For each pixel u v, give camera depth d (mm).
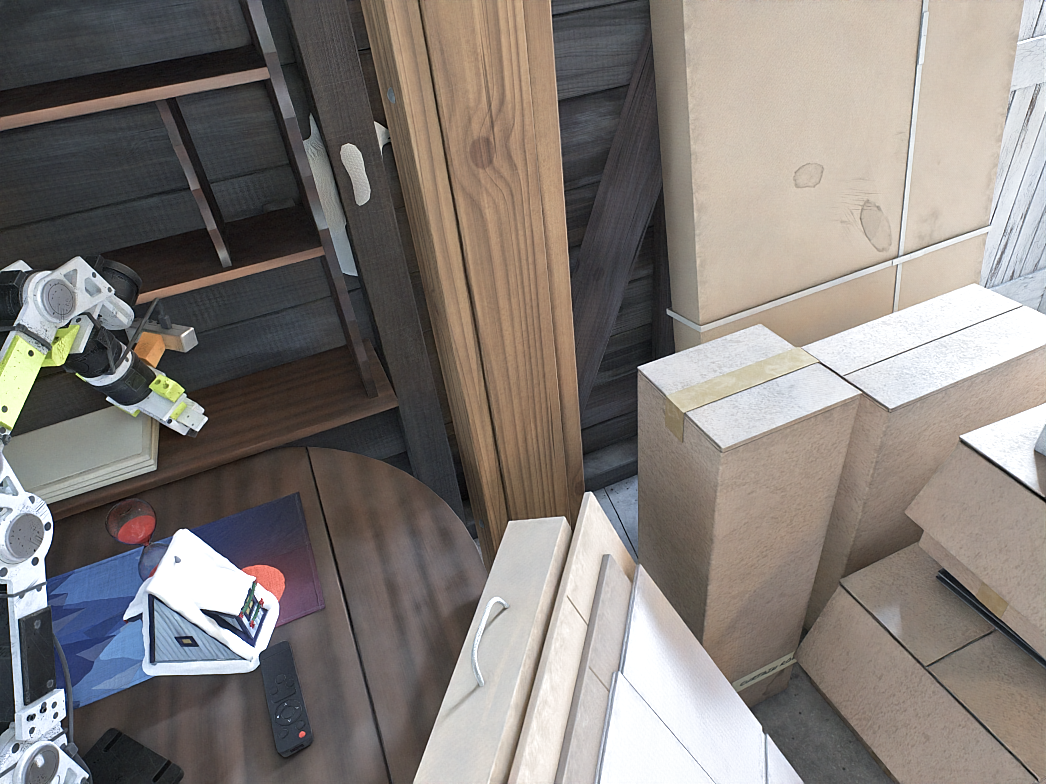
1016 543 1006
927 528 1120
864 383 1206
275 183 1319
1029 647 1136
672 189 1316
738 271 1367
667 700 901
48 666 668
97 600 993
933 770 1130
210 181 1284
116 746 803
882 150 1381
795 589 1264
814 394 1013
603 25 1411
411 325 1494
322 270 1448
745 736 1070
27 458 1188
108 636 941
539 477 1222
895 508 1352
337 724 807
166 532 1092
